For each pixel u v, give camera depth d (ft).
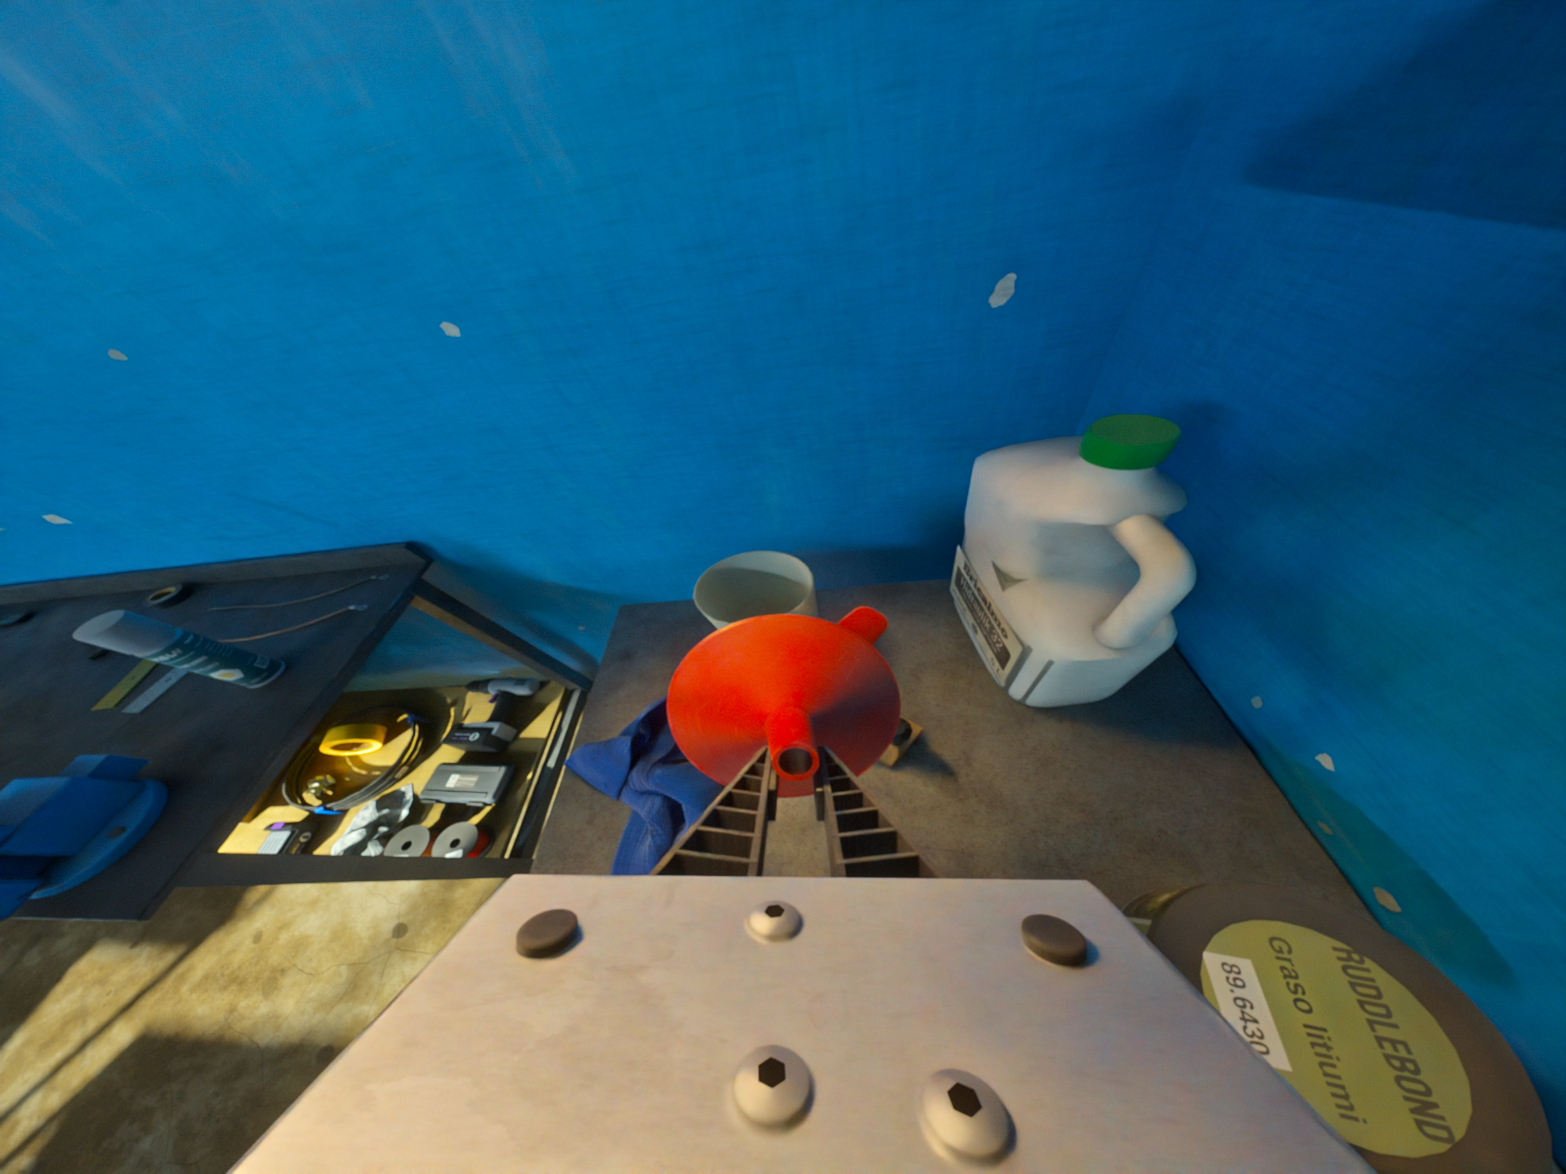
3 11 1.009
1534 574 0.709
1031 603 1.174
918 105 1.132
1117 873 1.143
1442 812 0.877
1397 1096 0.682
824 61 1.070
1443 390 0.781
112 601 2.951
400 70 1.083
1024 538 1.081
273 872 1.918
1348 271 0.891
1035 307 1.541
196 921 3.929
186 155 1.214
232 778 1.832
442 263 1.431
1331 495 0.986
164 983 3.632
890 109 1.138
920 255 1.410
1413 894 0.949
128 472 2.194
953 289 1.493
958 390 1.810
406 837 3.212
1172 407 1.403
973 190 1.274
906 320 1.578
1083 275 1.457
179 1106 3.094
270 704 2.088
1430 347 0.789
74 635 1.736
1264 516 1.152
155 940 3.871
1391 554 0.893
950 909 0.187
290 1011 3.373
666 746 1.472
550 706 4.005
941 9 1.005
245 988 3.521
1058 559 1.114
